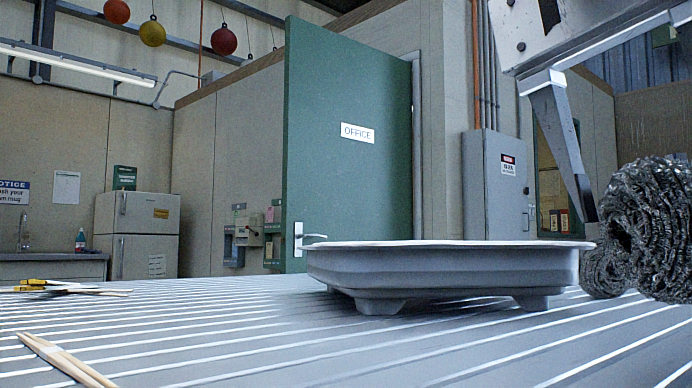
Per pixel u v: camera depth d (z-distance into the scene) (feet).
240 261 12.270
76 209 14.063
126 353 1.012
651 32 14.298
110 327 1.355
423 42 8.603
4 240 12.794
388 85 8.261
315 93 7.135
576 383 0.801
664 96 13.741
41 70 13.744
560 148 1.018
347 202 7.396
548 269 1.621
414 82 8.610
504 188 8.390
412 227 8.390
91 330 1.288
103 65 13.385
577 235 11.741
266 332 1.270
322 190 7.077
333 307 1.810
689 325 1.529
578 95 12.633
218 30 17.239
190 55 17.818
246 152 12.724
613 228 0.989
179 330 1.294
